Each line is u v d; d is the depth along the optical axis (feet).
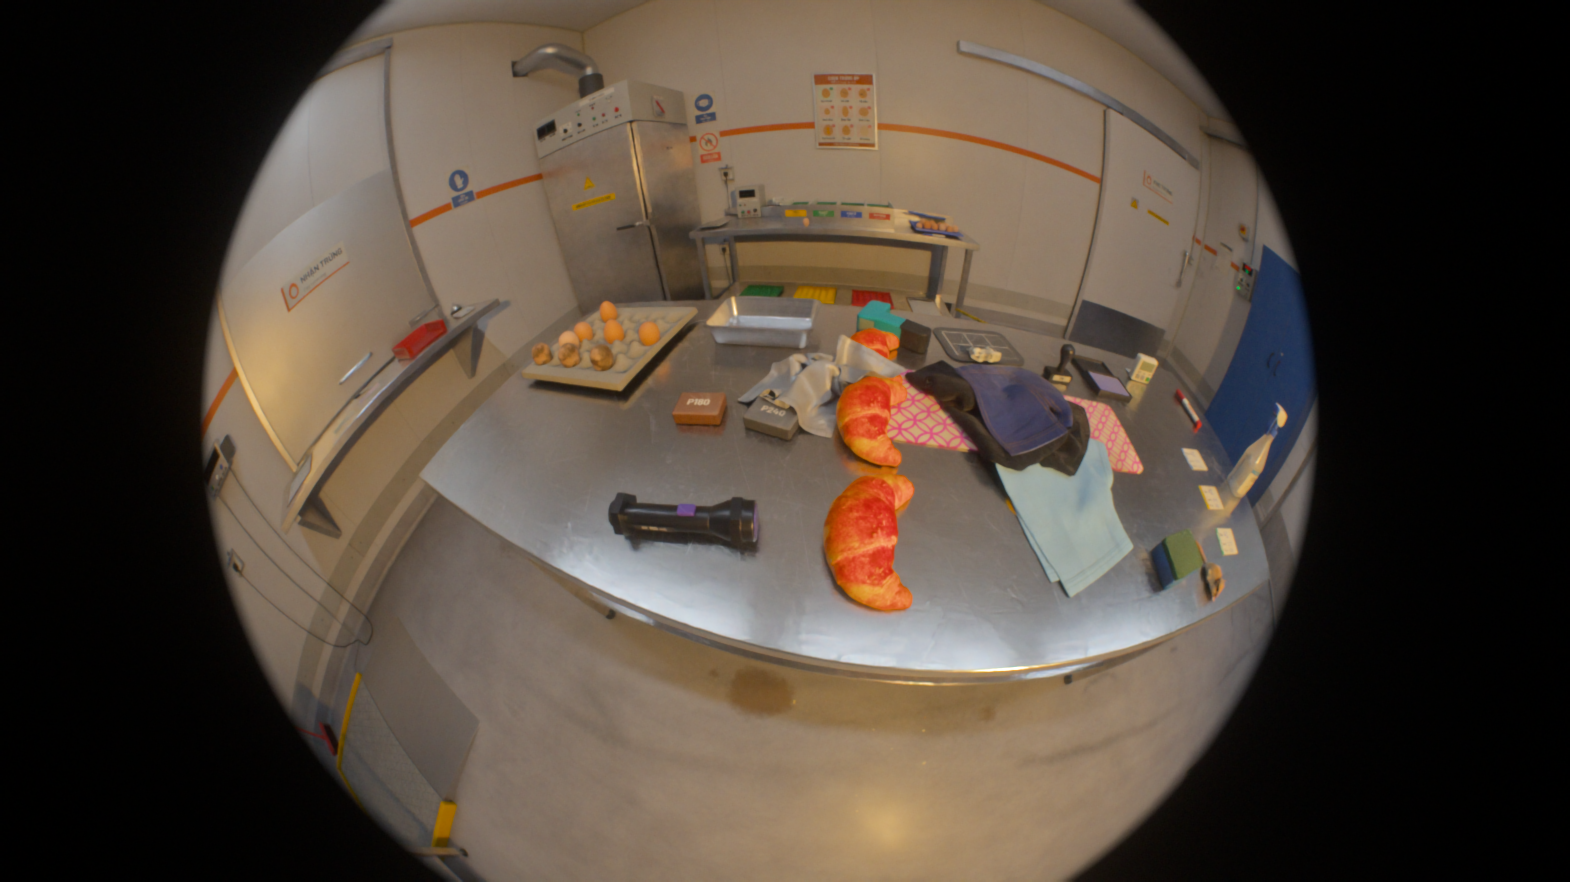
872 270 8.152
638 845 1.194
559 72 4.689
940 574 0.899
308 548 1.536
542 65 4.096
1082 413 1.297
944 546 0.969
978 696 2.179
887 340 1.809
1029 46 2.510
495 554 3.863
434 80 1.894
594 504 1.226
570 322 8.220
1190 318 4.079
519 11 2.104
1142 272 4.558
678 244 7.381
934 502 1.104
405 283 3.469
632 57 5.159
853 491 1.021
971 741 1.819
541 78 4.332
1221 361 2.822
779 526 1.109
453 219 4.115
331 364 2.241
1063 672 1.611
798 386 1.518
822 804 1.640
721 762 2.065
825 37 4.269
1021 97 3.695
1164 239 3.525
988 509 1.040
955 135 5.123
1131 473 0.974
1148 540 0.710
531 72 3.961
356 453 2.911
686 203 7.309
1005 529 0.965
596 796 1.604
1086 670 1.539
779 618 0.869
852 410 1.295
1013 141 4.601
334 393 2.364
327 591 1.704
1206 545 0.498
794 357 1.651
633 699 2.557
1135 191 3.365
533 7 2.222
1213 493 0.637
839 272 8.466
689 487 1.266
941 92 4.492
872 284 8.414
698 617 0.885
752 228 5.999
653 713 2.453
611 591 0.950
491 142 4.139
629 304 2.869
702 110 6.205
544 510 1.208
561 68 4.660
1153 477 0.909
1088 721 1.349
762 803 1.701
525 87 4.097
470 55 2.204
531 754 1.822
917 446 1.314
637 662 2.886
